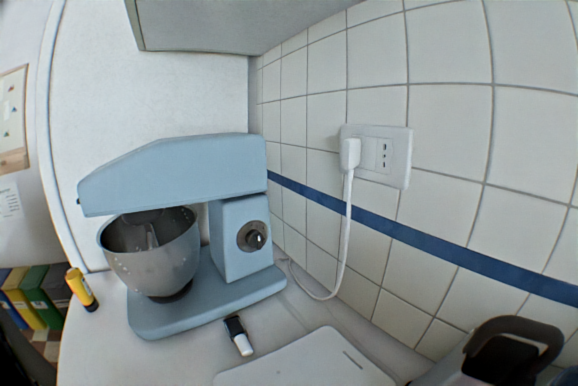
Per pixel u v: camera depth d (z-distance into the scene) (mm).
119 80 312
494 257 150
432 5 160
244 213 360
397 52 213
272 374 194
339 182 330
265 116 509
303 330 295
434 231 210
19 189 396
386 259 271
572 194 81
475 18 128
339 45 283
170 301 277
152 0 163
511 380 59
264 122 518
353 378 188
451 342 180
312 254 425
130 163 214
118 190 205
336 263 364
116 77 305
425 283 220
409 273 240
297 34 359
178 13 219
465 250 175
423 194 218
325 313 334
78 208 283
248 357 230
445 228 198
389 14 206
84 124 274
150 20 211
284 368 206
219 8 235
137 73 337
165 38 292
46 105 186
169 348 207
